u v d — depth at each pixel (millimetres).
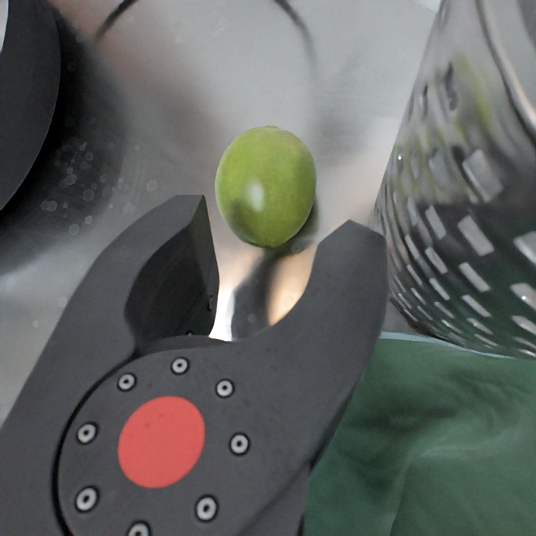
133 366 84
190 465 70
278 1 248
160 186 243
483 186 203
